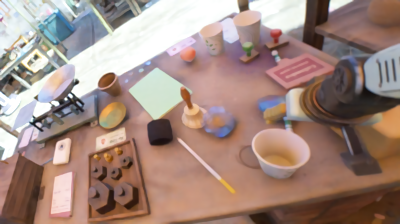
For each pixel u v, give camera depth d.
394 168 0.224
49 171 0.806
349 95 0.137
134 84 0.819
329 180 0.267
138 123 0.661
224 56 0.587
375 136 0.218
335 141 0.289
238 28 0.514
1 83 5.210
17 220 0.614
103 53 3.114
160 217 0.415
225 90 0.512
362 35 0.336
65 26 5.265
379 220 0.521
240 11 0.672
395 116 0.204
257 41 0.518
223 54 0.595
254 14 0.501
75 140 0.834
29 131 1.198
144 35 2.615
